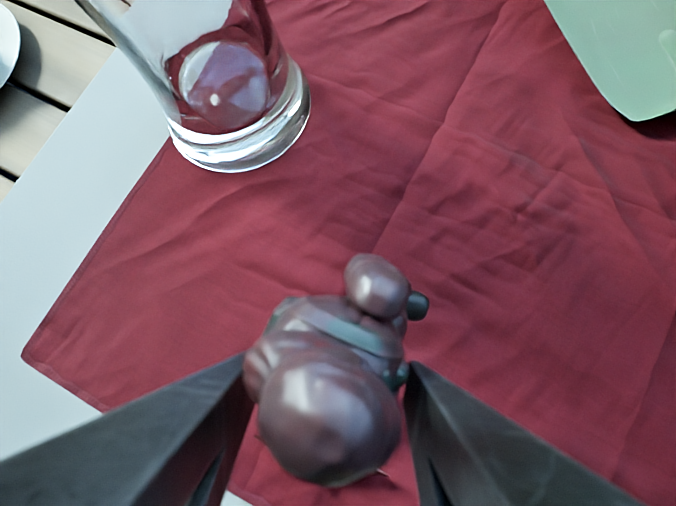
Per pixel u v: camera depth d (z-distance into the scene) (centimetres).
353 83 24.0
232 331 21.1
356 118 23.5
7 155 38.8
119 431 5.9
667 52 22.0
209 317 21.4
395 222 21.7
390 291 8.1
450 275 20.8
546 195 21.3
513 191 21.5
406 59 24.2
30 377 21.6
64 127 25.4
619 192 20.9
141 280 22.3
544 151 21.9
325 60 24.7
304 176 22.8
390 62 24.2
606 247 20.4
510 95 23.0
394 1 25.3
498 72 23.4
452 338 20.0
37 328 22.1
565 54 23.3
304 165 23.0
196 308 21.6
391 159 22.6
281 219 22.3
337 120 23.6
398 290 8.2
